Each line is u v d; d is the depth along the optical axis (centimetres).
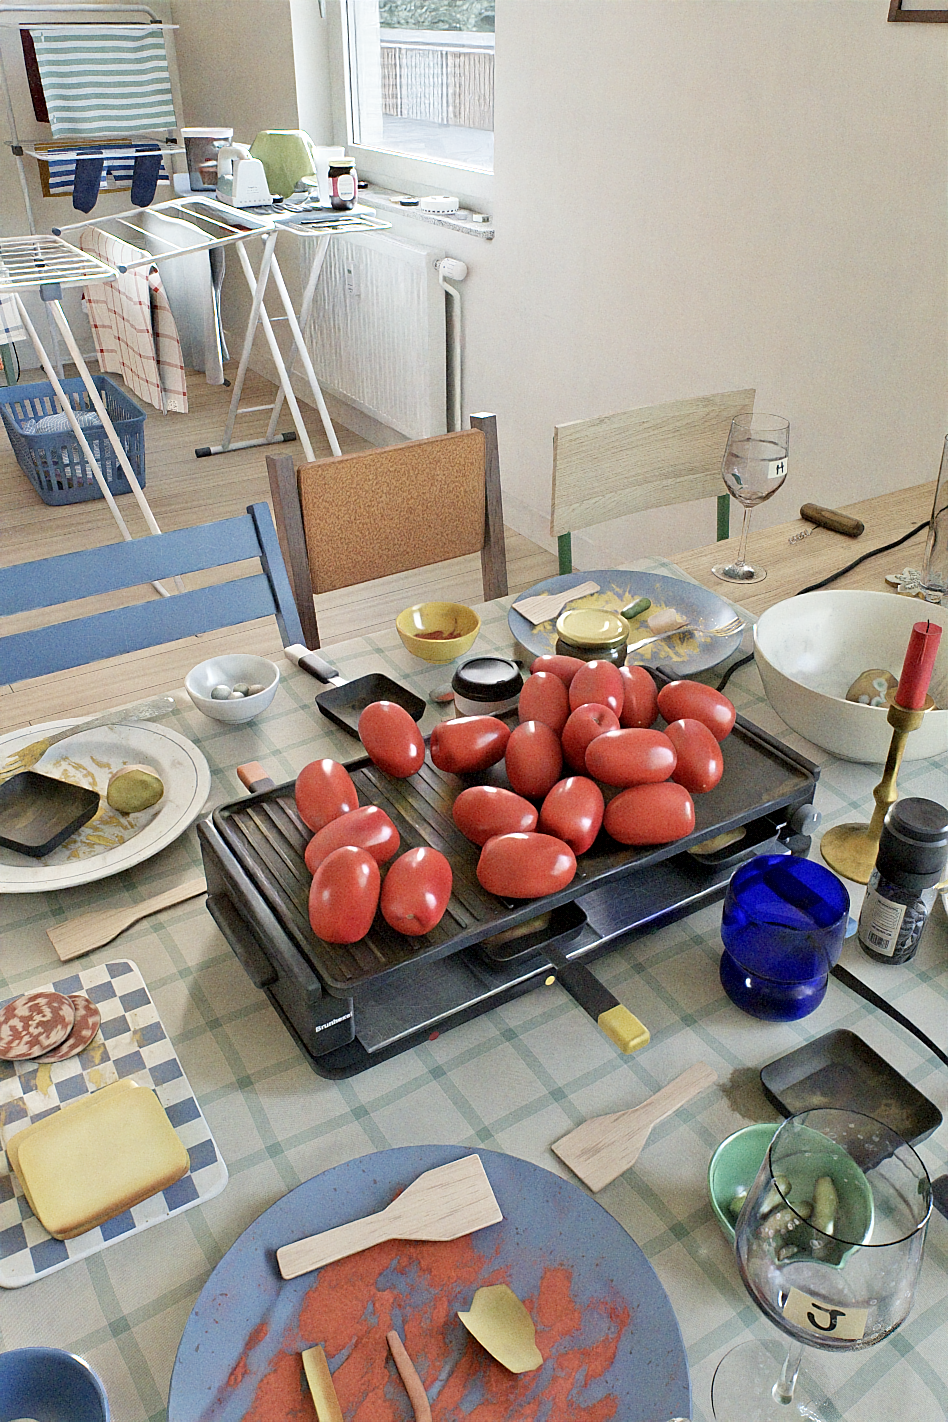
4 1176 69.3
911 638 84.9
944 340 202.2
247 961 75.8
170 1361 60.4
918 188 198.0
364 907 71.4
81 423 362.6
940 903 91.5
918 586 139.6
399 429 368.9
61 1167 67.9
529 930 82.6
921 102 192.9
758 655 106.4
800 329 229.3
